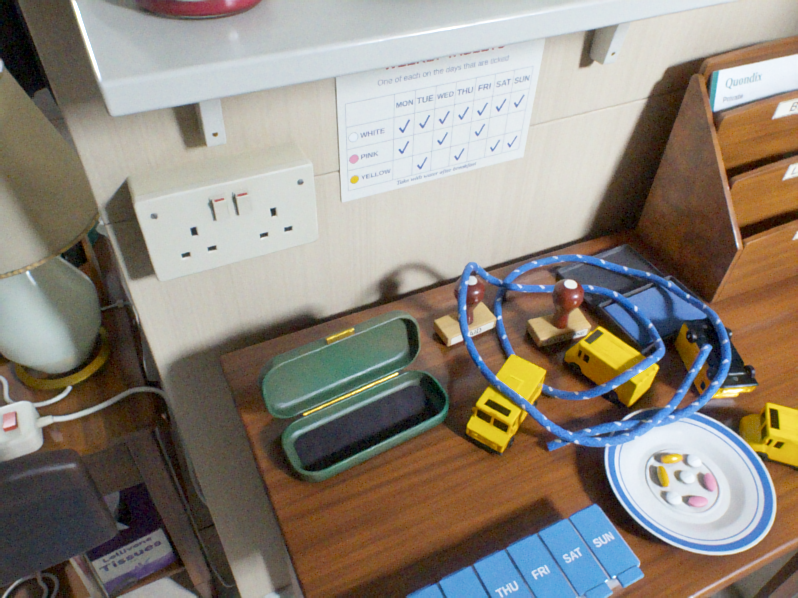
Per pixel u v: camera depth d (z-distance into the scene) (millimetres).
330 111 577
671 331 710
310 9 356
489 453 612
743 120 701
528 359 693
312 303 727
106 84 294
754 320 745
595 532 531
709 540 544
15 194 641
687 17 689
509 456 611
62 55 458
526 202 771
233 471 873
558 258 789
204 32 331
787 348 718
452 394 658
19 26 2171
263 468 593
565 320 695
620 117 745
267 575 1116
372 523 560
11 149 631
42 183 662
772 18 747
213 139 519
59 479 610
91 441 812
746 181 701
